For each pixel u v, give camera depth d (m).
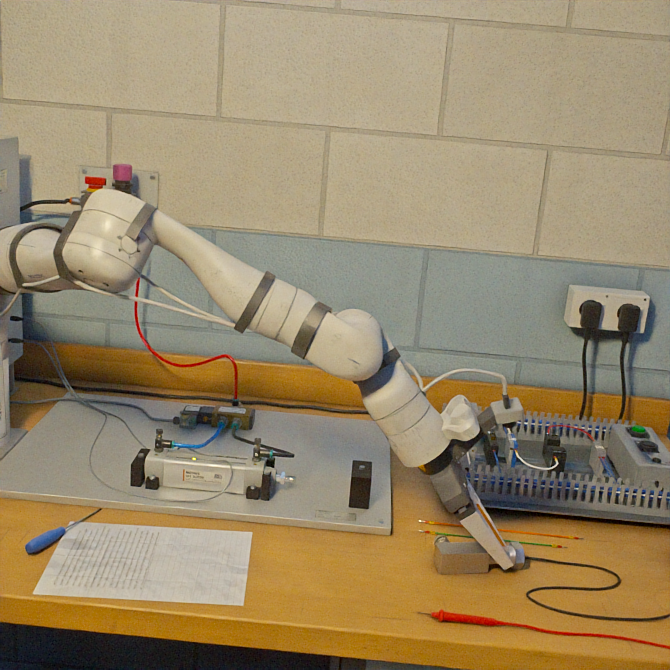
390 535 1.288
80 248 1.017
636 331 1.664
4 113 1.656
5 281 1.192
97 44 1.613
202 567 1.168
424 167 1.644
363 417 1.711
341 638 1.069
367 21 1.578
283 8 1.579
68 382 1.763
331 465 1.468
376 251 1.693
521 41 1.574
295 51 1.598
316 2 1.573
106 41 1.610
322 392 1.758
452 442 1.161
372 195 1.664
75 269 1.035
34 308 1.761
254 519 1.291
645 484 1.388
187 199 1.684
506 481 1.373
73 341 1.776
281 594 1.125
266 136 1.643
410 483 1.455
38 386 1.730
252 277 1.067
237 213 1.686
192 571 1.157
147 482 1.334
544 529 1.342
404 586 1.164
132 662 1.982
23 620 1.085
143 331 1.762
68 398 1.638
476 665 1.070
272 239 1.697
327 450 1.523
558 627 1.104
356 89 1.611
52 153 1.673
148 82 1.627
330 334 1.065
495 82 1.596
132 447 1.473
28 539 1.200
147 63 1.618
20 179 1.690
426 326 1.729
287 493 1.361
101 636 1.967
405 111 1.618
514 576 1.209
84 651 1.981
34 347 1.762
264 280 1.068
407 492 1.423
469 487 1.208
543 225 1.663
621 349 1.663
